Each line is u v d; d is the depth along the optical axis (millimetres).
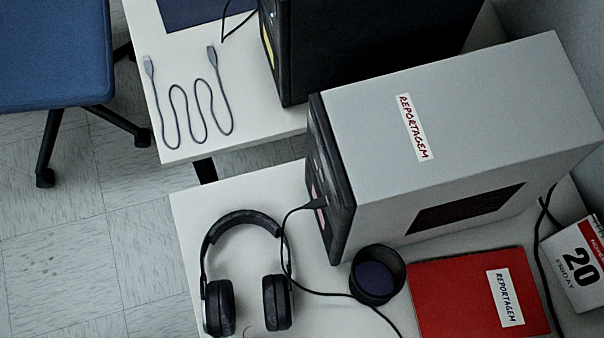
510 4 1320
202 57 1306
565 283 1140
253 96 1277
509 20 1339
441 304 1127
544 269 1161
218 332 1056
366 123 873
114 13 2228
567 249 1118
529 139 864
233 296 1113
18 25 1666
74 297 1904
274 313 1051
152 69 1288
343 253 1080
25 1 1685
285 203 1202
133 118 2097
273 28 1070
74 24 1671
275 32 1058
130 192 2012
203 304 1059
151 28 1328
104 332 1870
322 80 1195
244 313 1134
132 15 1338
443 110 879
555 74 897
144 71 1295
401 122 873
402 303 1140
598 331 1126
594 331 1126
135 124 2090
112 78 1643
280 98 1241
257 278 1154
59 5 1685
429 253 1170
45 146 1962
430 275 1143
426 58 1233
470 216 1077
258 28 1329
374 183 844
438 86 891
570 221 1191
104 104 2113
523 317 1120
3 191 2013
